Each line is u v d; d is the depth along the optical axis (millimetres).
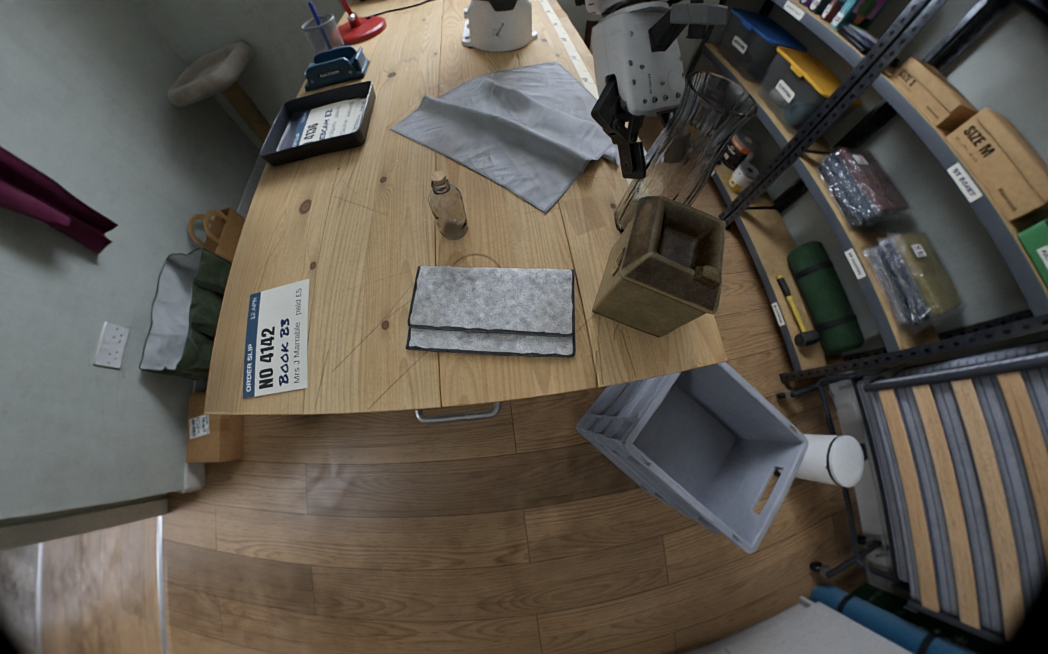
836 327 829
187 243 951
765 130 1162
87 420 502
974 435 329
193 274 955
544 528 843
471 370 316
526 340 323
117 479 544
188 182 947
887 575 507
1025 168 237
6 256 336
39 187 390
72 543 658
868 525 711
